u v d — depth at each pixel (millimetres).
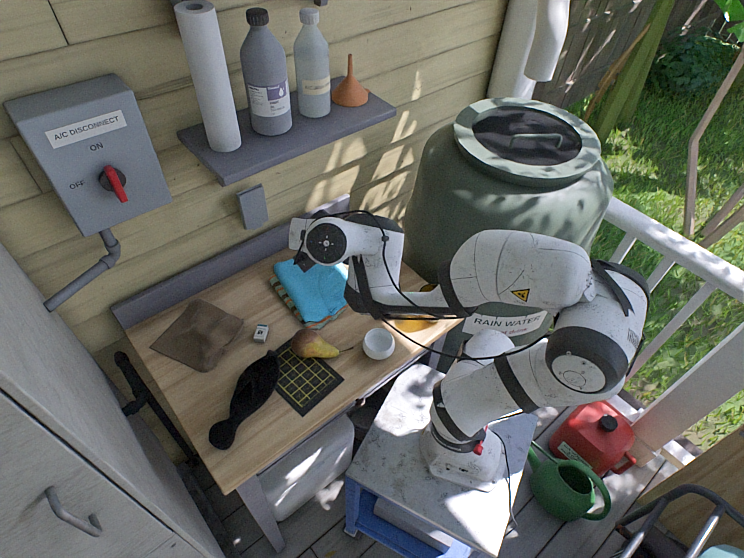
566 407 2028
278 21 957
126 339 1222
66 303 1037
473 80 1519
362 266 814
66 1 714
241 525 1660
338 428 1556
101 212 869
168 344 1131
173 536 867
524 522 1711
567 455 1793
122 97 770
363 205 1535
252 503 1131
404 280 1303
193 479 1714
